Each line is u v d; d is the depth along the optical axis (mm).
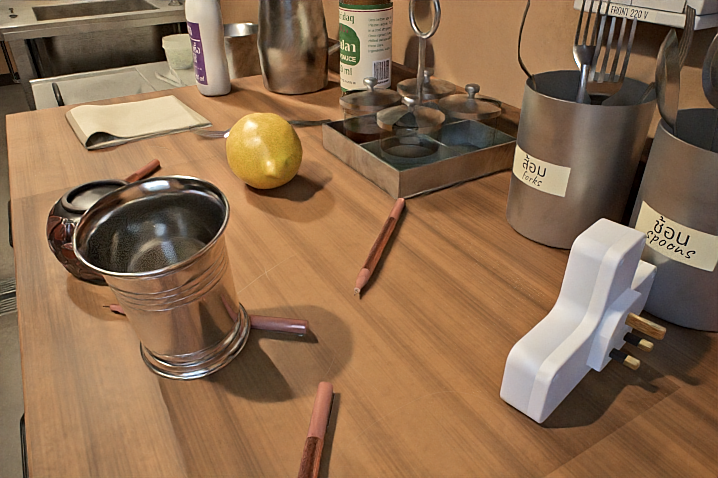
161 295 280
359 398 316
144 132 681
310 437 281
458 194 538
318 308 388
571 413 305
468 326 369
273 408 310
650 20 436
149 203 321
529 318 376
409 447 287
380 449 286
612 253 283
